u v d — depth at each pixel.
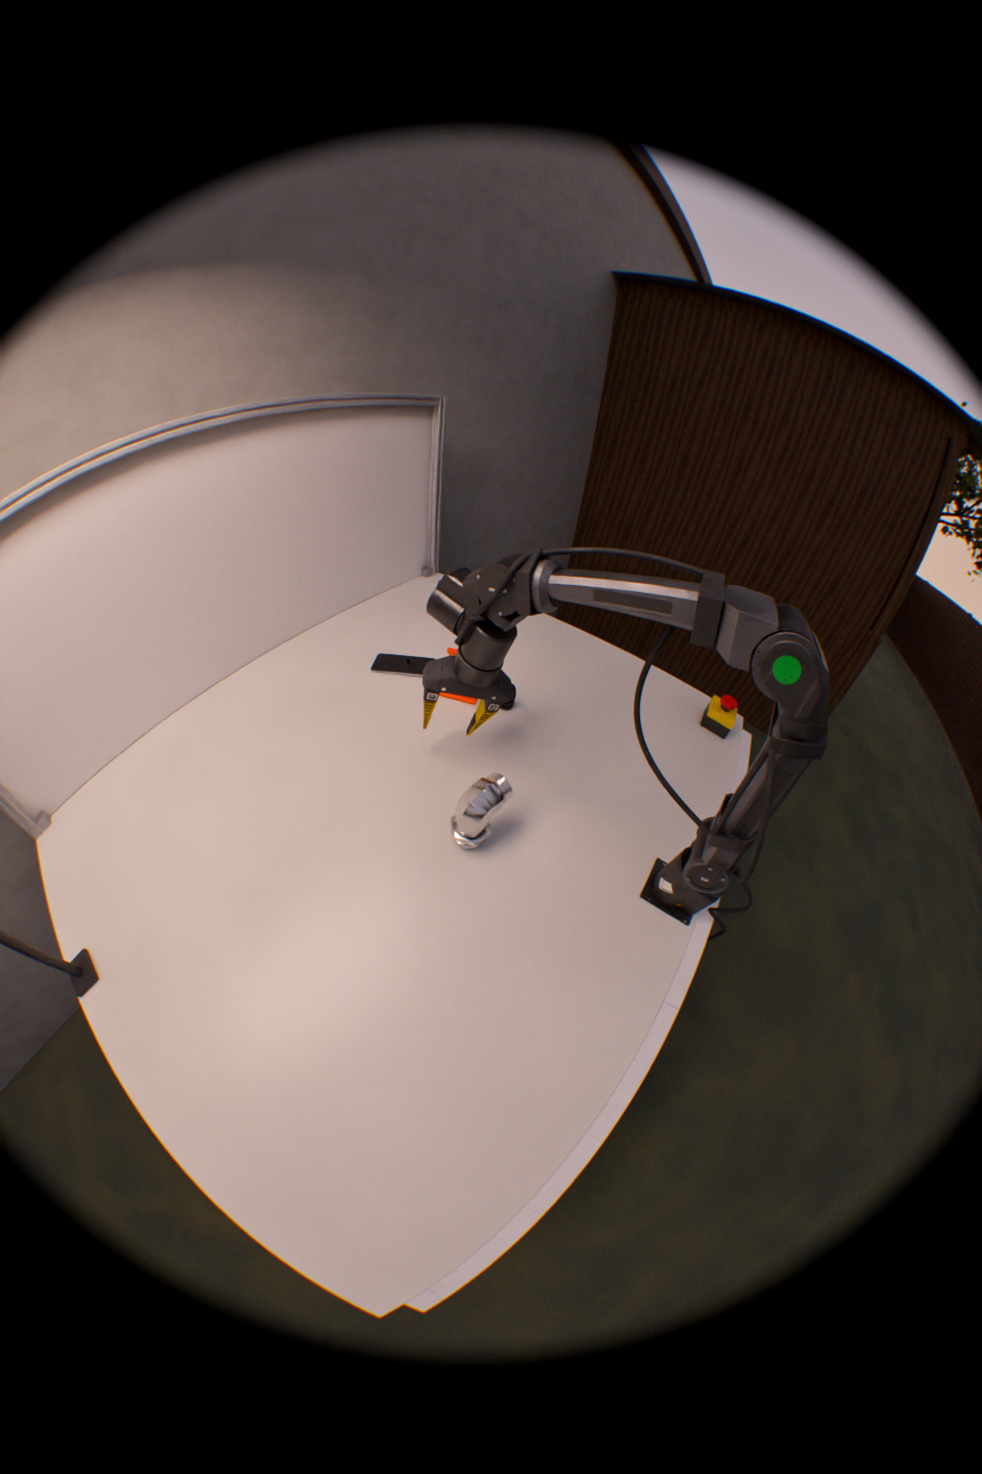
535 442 1.377
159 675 0.590
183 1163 0.156
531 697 0.758
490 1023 0.368
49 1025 0.521
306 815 0.538
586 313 0.948
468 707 0.724
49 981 0.554
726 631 0.232
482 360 0.869
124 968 0.319
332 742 0.640
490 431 1.144
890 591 1.057
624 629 2.439
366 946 0.420
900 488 0.687
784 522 1.320
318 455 0.613
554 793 0.603
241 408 0.398
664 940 0.441
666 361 1.122
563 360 1.110
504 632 0.414
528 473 1.486
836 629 1.411
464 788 0.598
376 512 0.842
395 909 0.458
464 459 1.151
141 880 0.416
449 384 0.867
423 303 0.570
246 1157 0.197
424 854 0.516
